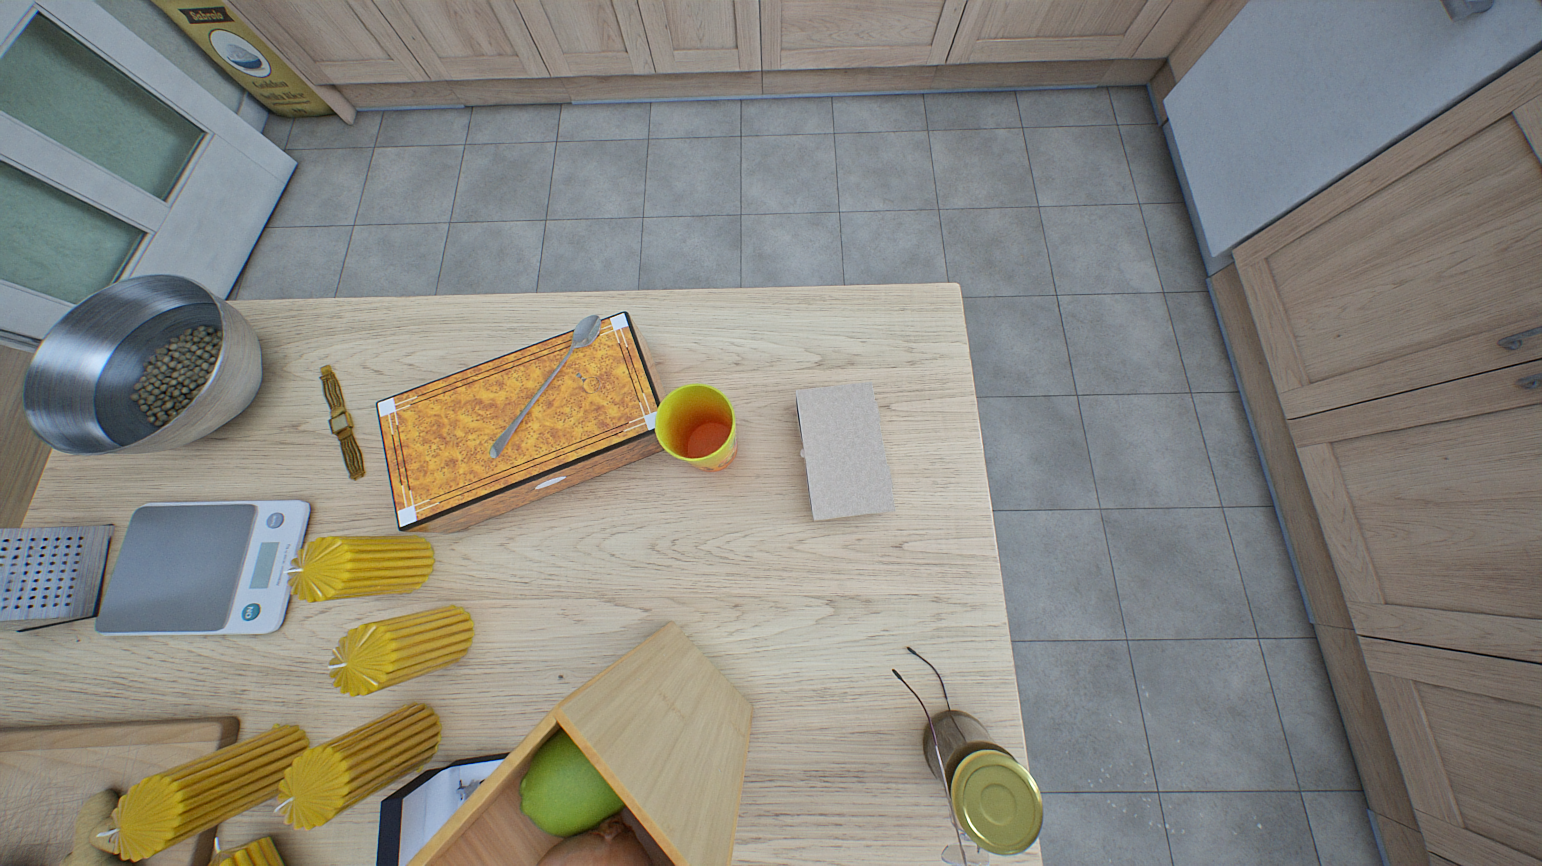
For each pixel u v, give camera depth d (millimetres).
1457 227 887
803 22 1404
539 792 263
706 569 548
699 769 315
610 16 1381
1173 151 1582
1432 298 923
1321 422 1108
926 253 1511
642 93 1678
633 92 1673
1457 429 892
